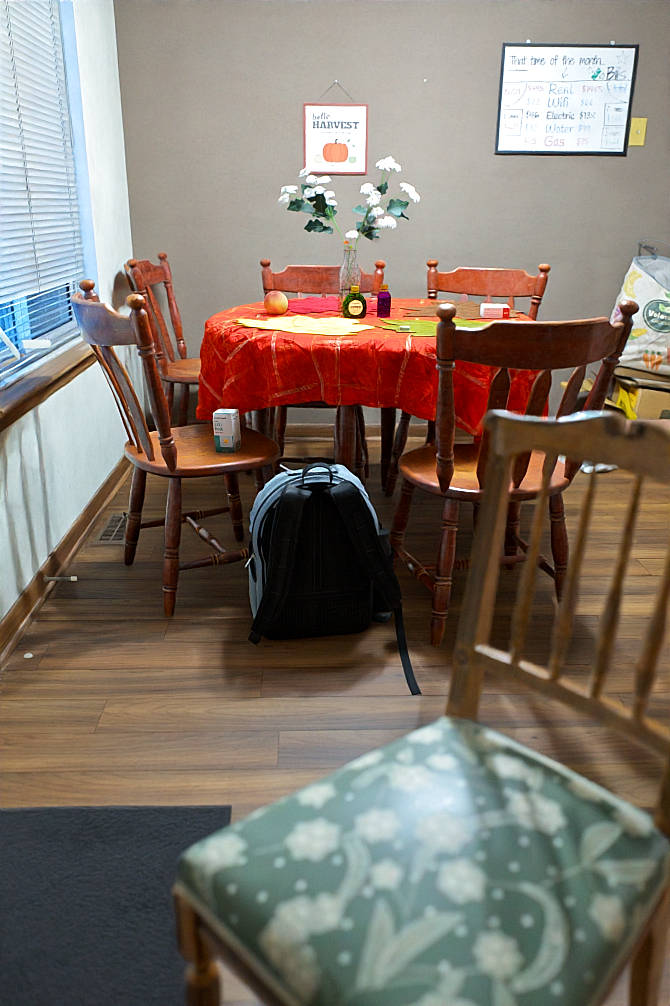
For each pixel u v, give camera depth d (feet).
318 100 11.388
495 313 8.695
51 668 6.655
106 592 7.956
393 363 7.170
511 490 6.650
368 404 7.268
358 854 2.679
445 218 11.995
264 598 6.758
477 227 12.054
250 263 12.130
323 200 8.440
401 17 11.062
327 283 10.782
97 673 6.590
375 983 2.306
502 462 3.260
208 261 12.101
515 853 2.672
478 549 3.392
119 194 11.215
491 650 3.471
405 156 11.679
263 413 9.373
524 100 11.445
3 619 6.870
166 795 5.241
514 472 6.611
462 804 2.864
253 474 11.446
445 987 2.274
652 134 11.682
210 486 10.949
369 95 11.386
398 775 3.051
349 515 6.619
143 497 8.242
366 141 11.559
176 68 11.191
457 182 11.825
